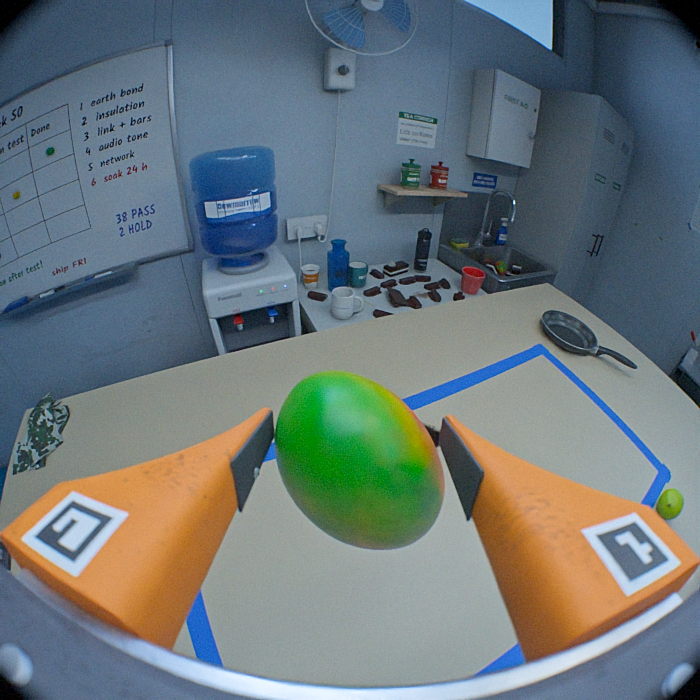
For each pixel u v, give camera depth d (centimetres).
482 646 25.7
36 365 96.0
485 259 160.6
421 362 70.0
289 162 100.7
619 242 148.0
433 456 10.4
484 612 29.7
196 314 123.8
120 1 32.1
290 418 9.7
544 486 5.9
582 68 100.9
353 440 8.4
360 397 9.3
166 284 109.5
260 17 58.7
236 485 7.5
